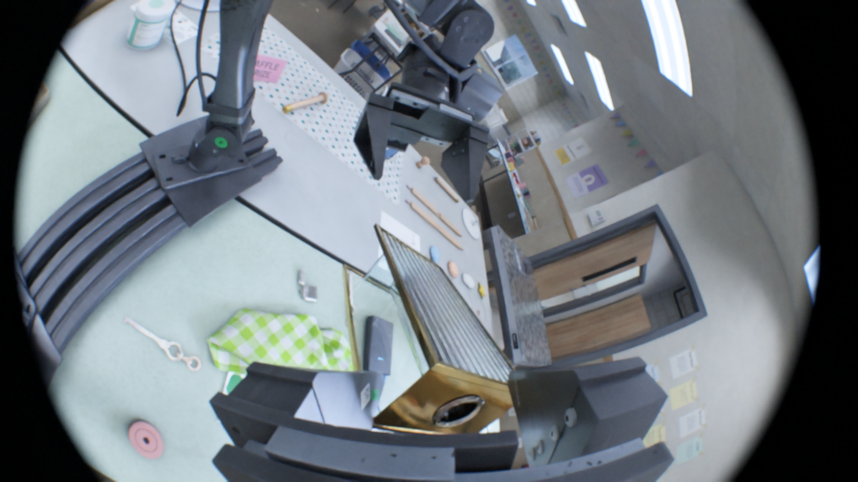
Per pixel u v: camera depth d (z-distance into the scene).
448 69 0.270
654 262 2.782
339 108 0.901
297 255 0.567
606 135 3.495
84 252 0.183
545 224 3.568
